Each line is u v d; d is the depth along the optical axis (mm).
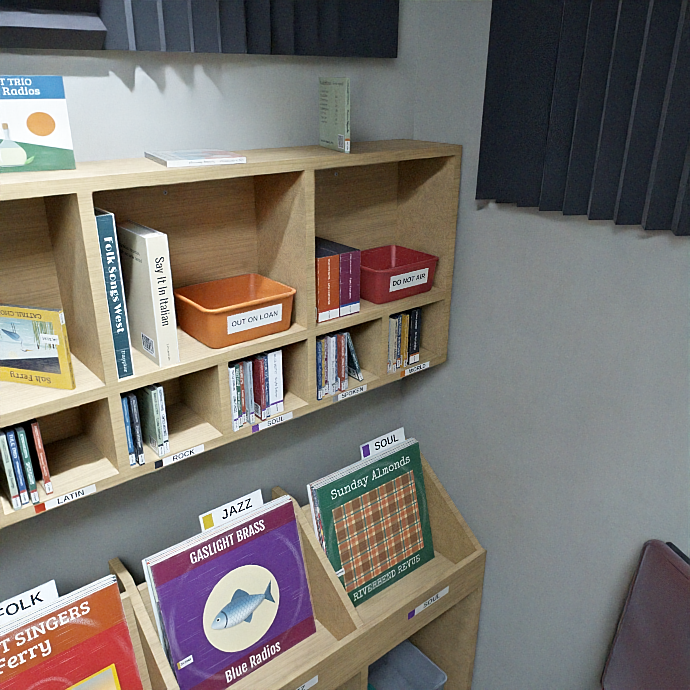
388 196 1440
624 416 1203
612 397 1213
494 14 1160
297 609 1378
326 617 1408
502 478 1483
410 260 1447
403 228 1466
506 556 1535
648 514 1214
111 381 972
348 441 1615
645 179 1049
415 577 1571
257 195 1212
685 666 1057
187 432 1148
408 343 1405
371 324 1341
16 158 884
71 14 922
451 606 1510
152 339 1025
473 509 1584
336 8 1164
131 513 1269
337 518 1431
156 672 1157
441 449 1622
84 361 1029
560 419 1318
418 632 1809
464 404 1521
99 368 974
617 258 1139
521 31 1137
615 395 1207
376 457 1507
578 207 1142
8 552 1130
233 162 994
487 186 1279
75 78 969
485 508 1551
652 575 1117
